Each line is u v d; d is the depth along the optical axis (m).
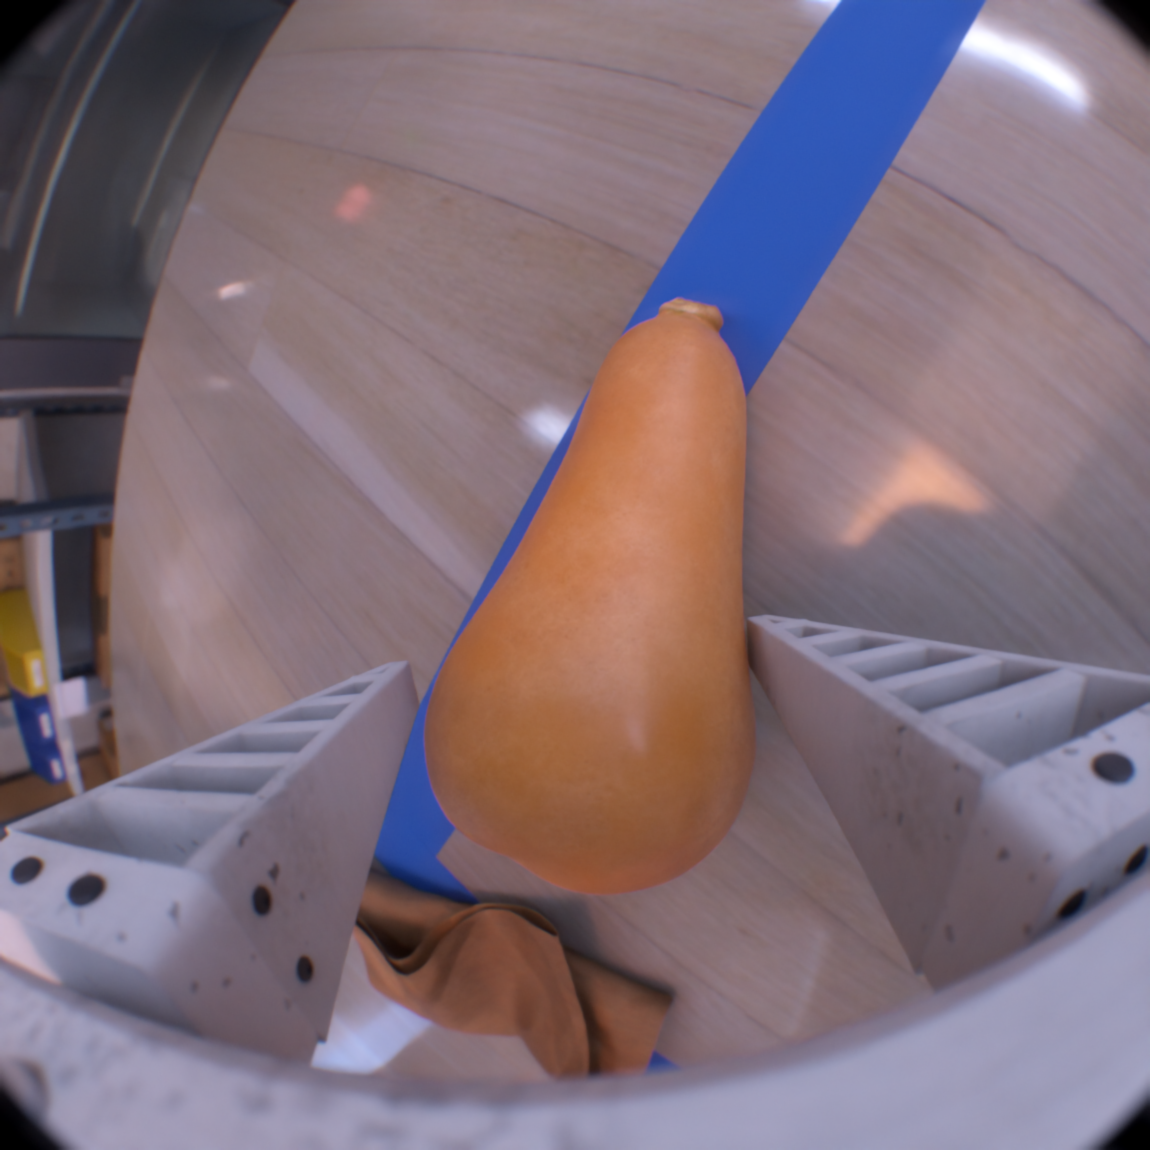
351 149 0.171
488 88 0.139
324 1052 0.357
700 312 0.106
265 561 0.225
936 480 0.104
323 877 0.057
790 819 0.130
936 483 0.104
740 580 0.103
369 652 0.197
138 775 0.056
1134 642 0.083
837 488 0.115
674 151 0.117
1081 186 0.070
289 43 0.191
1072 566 0.090
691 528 0.094
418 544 0.176
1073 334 0.081
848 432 0.112
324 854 0.059
